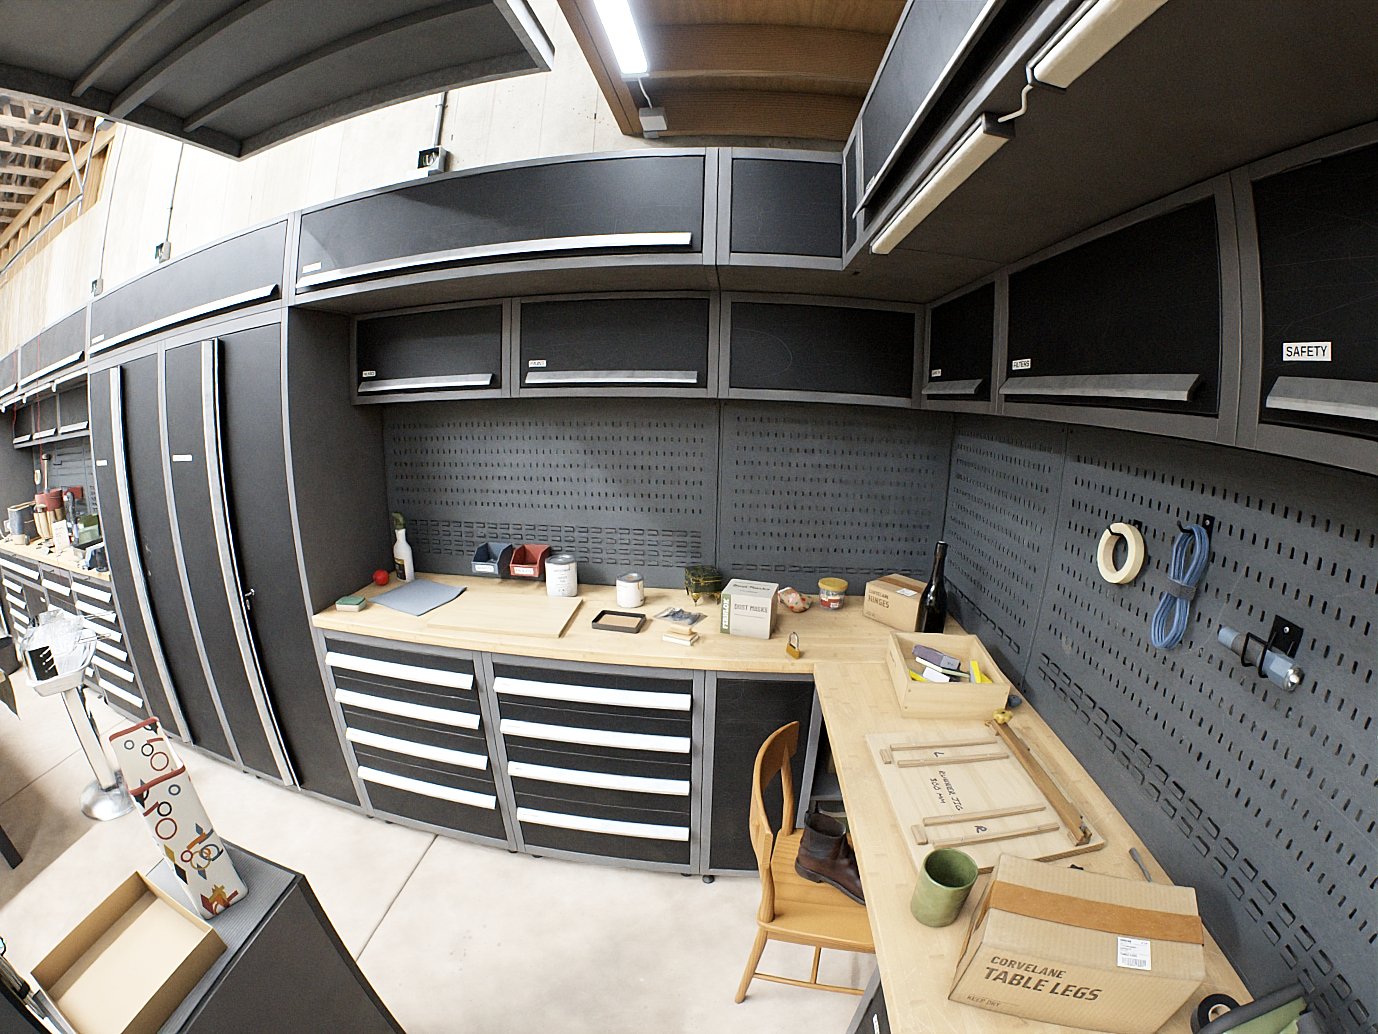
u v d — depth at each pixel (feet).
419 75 3.377
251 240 4.111
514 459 6.232
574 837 5.431
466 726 5.056
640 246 4.032
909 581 5.699
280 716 5.441
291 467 4.645
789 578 6.354
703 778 5.104
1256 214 1.088
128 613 5.424
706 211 3.932
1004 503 4.563
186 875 1.587
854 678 4.400
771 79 4.875
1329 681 1.188
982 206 2.268
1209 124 0.962
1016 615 4.221
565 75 5.330
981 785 2.869
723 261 4.021
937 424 5.839
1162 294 1.720
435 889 4.947
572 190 3.943
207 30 1.677
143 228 5.885
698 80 4.960
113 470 4.880
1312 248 0.871
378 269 4.068
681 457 6.111
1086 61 0.868
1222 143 1.022
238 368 4.442
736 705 4.888
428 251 4.108
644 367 5.290
